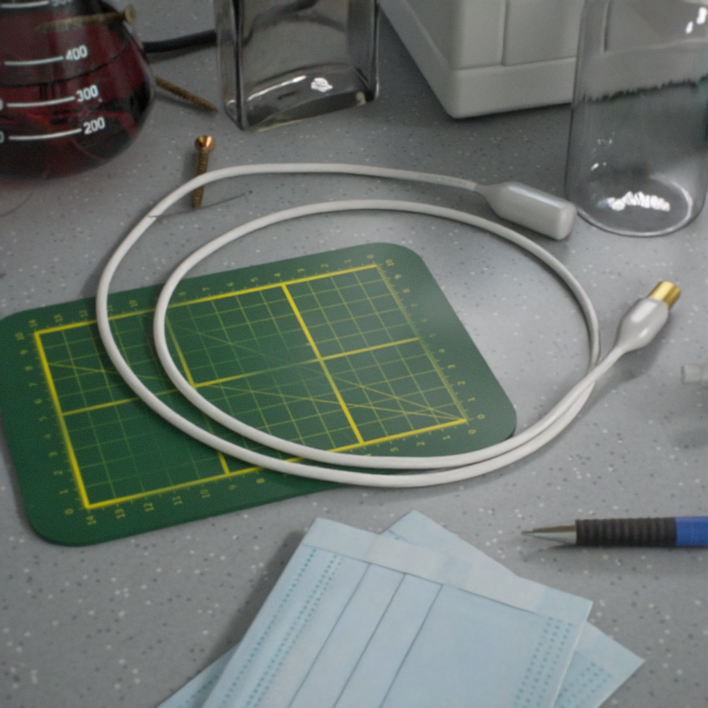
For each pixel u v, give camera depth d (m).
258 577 0.538
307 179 0.722
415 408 0.601
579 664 0.508
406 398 0.605
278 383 0.610
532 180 0.724
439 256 0.679
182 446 0.583
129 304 0.647
